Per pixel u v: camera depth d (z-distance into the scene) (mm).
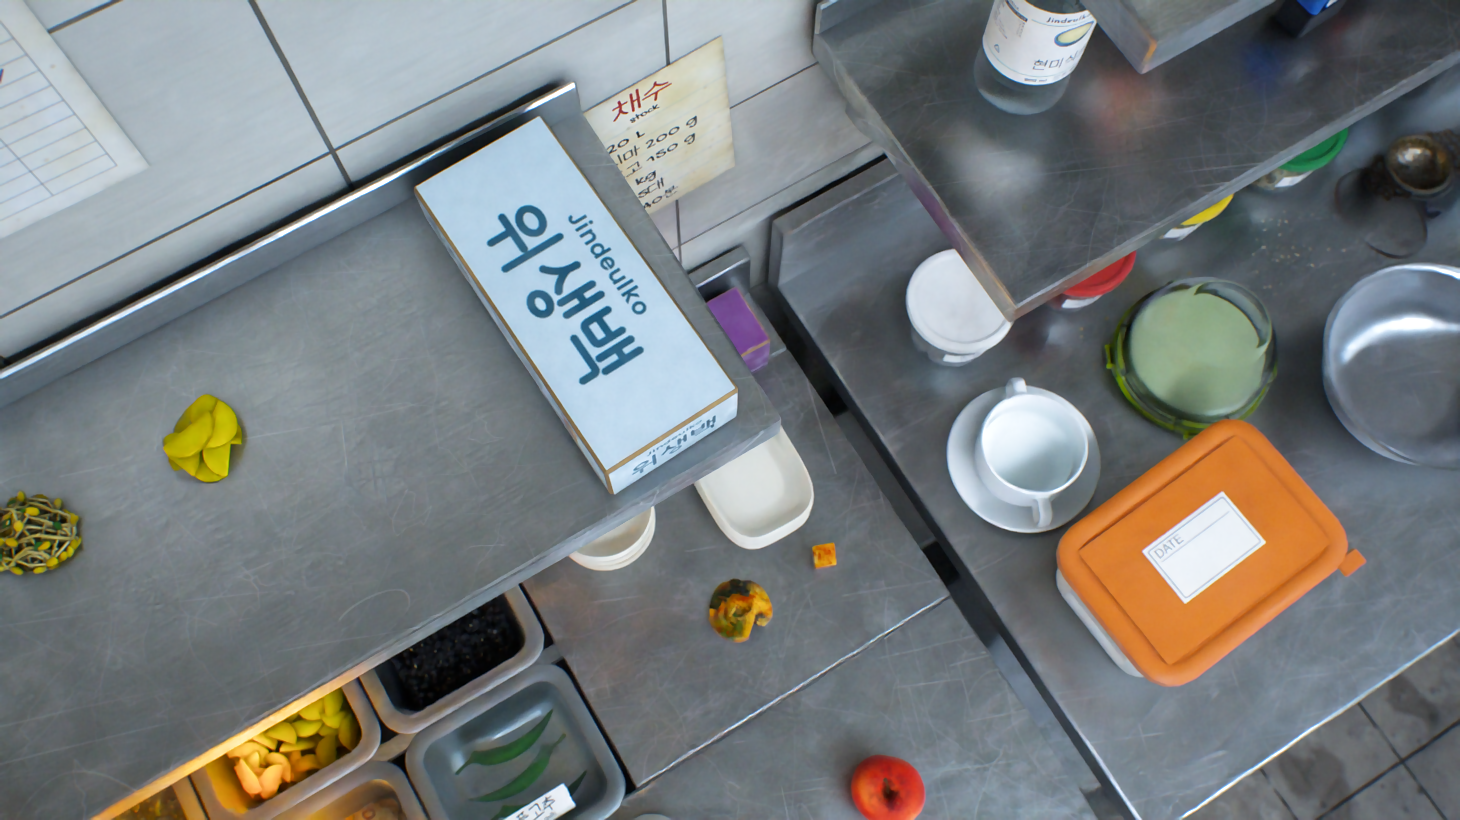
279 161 843
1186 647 1198
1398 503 1357
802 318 1423
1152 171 1008
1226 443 1262
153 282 880
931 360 1407
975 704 1290
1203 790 1264
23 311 832
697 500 1356
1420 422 1383
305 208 901
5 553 832
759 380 1399
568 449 871
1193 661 1194
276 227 902
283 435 874
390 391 884
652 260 916
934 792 1262
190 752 807
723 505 1301
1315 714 1287
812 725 1283
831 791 1262
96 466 866
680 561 1335
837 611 1319
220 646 828
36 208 758
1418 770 2094
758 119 1150
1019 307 973
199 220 850
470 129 928
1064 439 1354
